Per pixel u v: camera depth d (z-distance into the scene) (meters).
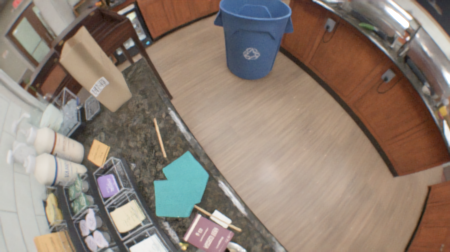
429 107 0.535
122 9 1.183
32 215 0.127
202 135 1.402
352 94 1.299
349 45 1.010
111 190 0.334
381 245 0.897
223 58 1.776
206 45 1.883
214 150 1.351
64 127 0.355
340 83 1.368
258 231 0.345
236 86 1.609
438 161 0.550
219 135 1.403
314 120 1.468
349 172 1.259
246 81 1.636
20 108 0.195
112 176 0.365
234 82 1.630
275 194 1.209
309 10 1.088
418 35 0.444
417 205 0.991
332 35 1.031
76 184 0.264
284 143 1.377
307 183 1.237
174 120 0.457
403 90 0.753
